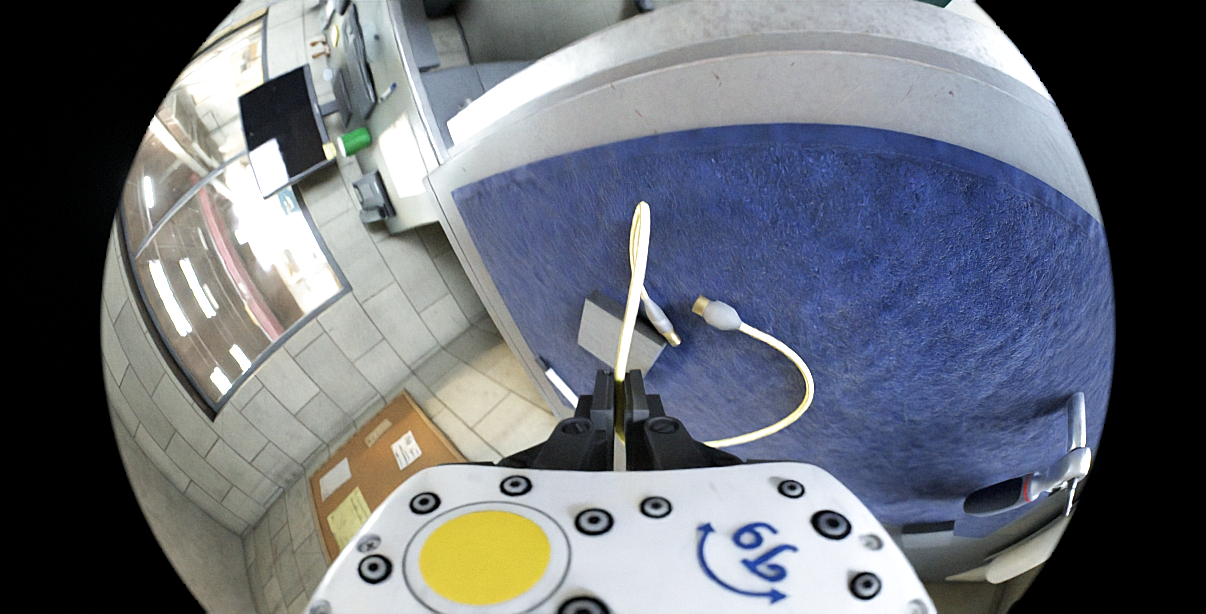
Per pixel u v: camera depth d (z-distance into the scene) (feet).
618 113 0.402
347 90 1.720
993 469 0.237
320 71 1.663
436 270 4.269
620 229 0.554
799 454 0.656
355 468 2.662
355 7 0.773
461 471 0.183
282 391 2.549
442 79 1.434
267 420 2.321
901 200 0.235
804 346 0.469
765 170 0.332
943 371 0.297
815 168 0.288
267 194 1.607
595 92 0.391
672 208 0.461
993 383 0.221
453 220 0.947
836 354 0.434
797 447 0.645
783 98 0.259
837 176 0.276
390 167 2.126
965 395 0.275
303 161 1.824
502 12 2.407
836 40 0.195
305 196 2.380
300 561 1.438
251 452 2.015
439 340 4.560
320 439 3.037
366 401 3.666
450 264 4.434
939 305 0.263
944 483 0.365
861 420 0.470
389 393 3.876
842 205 0.295
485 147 0.617
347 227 3.006
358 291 3.357
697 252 0.488
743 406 0.673
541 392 1.611
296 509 2.106
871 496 0.567
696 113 0.340
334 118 2.247
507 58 3.052
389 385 3.961
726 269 0.475
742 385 0.630
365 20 0.894
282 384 2.550
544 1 2.110
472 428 2.980
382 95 1.481
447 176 0.791
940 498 0.387
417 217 2.448
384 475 2.539
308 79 1.340
